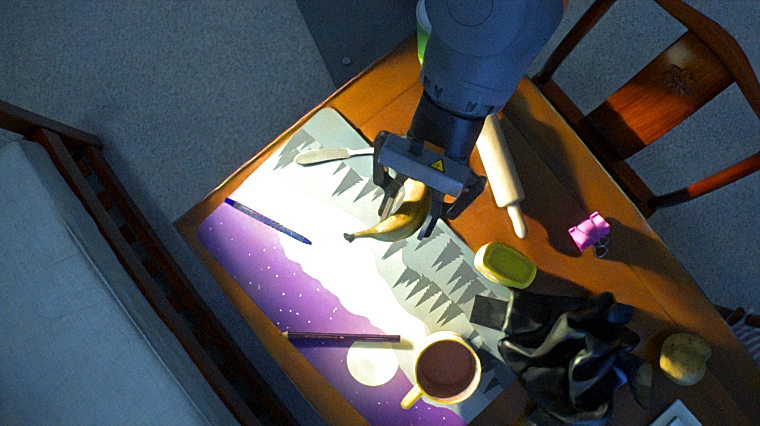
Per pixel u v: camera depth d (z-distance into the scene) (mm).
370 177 965
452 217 740
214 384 1176
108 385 1049
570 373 860
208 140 1536
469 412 922
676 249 1501
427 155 654
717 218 1509
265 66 1558
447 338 837
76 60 1564
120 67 1561
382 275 947
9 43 1572
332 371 930
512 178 925
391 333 936
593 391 905
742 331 1149
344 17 1560
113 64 1562
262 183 964
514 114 983
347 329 937
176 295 1404
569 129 980
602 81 1551
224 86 1553
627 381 885
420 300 942
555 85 1234
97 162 1452
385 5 1563
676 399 921
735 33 1567
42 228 1087
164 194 1521
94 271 1094
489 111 668
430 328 937
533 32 594
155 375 1057
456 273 947
